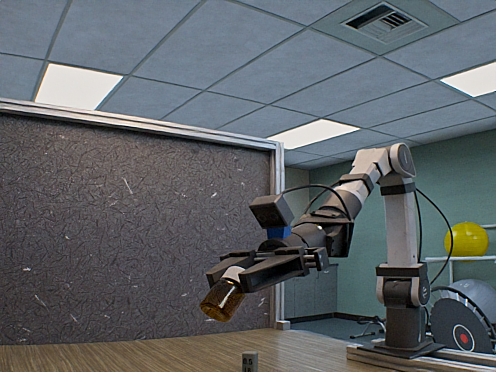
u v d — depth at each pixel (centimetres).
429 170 477.7
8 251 84.6
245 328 114.9
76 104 352.8
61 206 92.8
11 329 82.0
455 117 379.2
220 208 116.3
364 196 68.9
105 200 98.9
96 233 96.5
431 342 77.6
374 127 423.2
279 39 242.8
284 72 291.9
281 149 127.3
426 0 191.0
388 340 76.7
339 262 584.2
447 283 439.5
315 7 205.8
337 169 608.0
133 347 90.0
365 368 74.1
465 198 434.1
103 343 91.8
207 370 74.3
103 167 99.8
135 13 210.3
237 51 259.4
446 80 293.2
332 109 370.4
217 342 98.9
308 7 206.1
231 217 117.8
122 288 97.9
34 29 218.7
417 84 304.5
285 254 49.2
